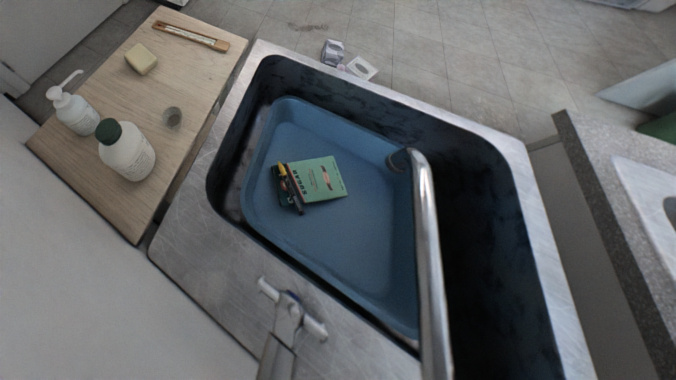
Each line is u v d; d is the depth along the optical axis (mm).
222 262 403
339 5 2010
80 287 196
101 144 402
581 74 1492
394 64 1599
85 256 254
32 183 347
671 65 1159
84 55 1765
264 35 1821
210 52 704
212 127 556
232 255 408
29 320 132
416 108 566
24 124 901
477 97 1421
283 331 227
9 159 373
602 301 384
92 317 172
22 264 170
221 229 432
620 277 374
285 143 761
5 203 235
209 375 214
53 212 303
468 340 439
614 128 491
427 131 587
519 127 1298
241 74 649
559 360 325
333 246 594
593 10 1849
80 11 1771
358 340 343
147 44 735
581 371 318
